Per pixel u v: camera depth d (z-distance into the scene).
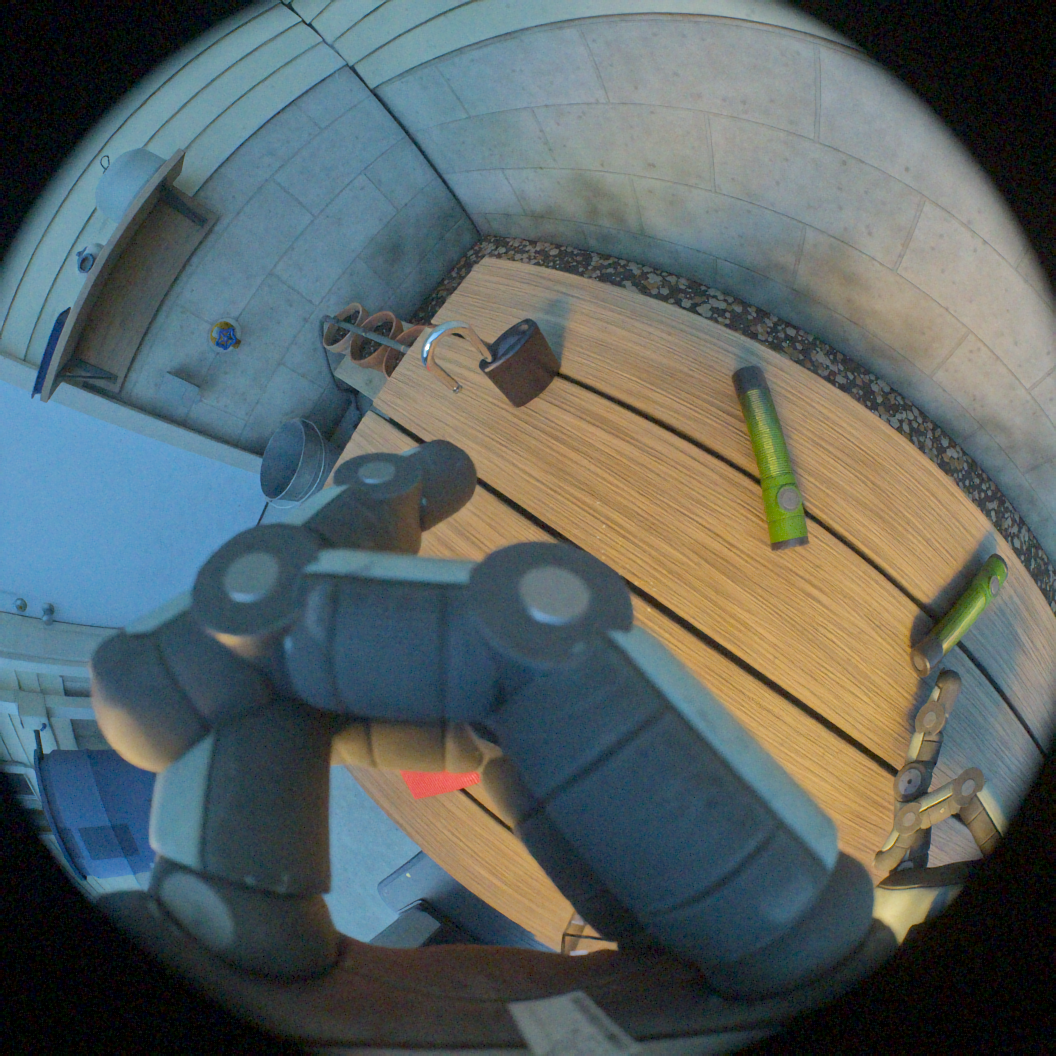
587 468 0.258
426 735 0.059
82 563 0.623
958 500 0.137
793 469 0.203
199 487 0.988
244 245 0.598
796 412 0.207
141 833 0.424
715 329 0.239
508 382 0.253
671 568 0.224
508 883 0.209
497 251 1.095
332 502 0.078
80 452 0.528
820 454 0.196
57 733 0.401
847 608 0.172
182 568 1.039
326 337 0.866
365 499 0.082
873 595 0.164
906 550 0.157
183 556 1.027
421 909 0.472
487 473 0.286
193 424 0.763
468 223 1.084
